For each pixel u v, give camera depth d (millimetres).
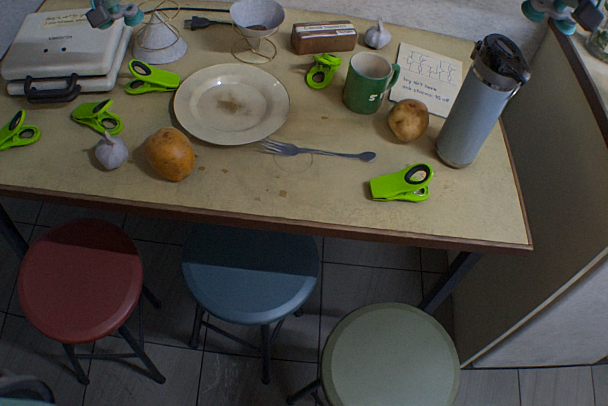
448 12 1038
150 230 1545
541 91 1064
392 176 776
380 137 861
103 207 731
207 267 988
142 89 845
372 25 1064
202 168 776
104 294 921
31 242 1455
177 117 808
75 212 1543
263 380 1298
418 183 751
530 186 1100
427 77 972
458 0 1006
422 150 857
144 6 1019
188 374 1301
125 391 1243
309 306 1468
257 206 748
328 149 829
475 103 713
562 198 947
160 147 706
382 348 934
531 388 1378
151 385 1266
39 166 739
